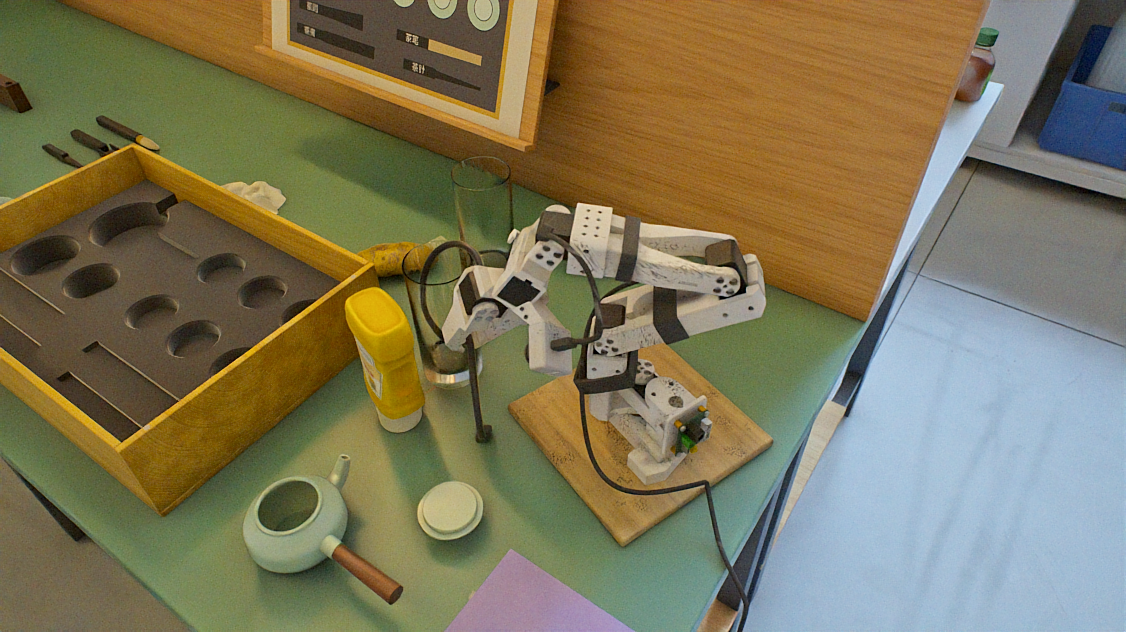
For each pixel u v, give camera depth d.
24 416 0.762
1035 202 2.344
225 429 0.693
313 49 0.992
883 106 0.692
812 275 0.844
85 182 0.922
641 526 0.648
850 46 0.679
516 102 0.839
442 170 1.081
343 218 0.999
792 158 0.776
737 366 0.795
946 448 1.678
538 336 0.575
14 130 1.179
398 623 0.600
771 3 0.699
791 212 0.814
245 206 0.861
